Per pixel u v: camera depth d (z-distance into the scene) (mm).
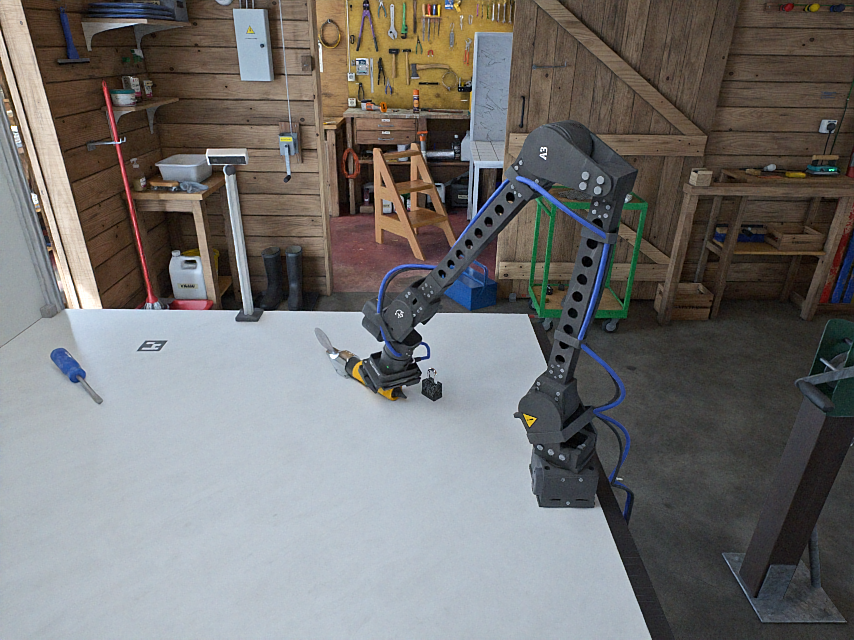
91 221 2738
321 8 5350
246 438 1053
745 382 2962
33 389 1190
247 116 3379
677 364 3120
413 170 4931
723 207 3629
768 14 3144
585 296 785
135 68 3139
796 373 3051
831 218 3662
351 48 5502
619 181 691
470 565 804
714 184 3200
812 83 3302
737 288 3880
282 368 1280
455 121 5803
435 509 900
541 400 863
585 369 3059
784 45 3213
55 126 2451
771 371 3066
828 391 1563
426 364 1304
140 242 2934
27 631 706
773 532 1698
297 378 1243
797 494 1602
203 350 1349
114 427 1078
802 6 3107
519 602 752
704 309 3593
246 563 802
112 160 2918
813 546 1745
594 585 777
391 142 5434
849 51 3227
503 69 4986
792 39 3199
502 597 758
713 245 3609
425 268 986
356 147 5874
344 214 5729
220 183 3271
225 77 3284
